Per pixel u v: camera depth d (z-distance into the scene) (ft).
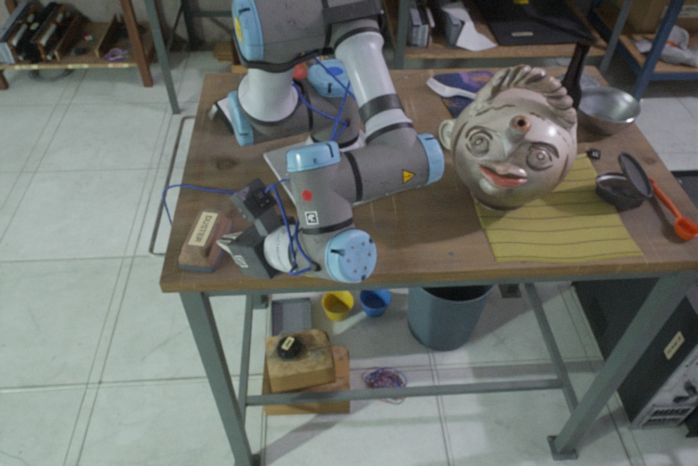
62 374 5.529
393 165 2.111
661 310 3.485
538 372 5.647
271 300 6.209
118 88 9.134
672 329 4.537
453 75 4.334
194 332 3.302
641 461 5.038
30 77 9.251
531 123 2.833
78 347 5.745
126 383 5.475
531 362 5.725
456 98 4.109
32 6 9.307
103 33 9.495
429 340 5.685
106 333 5.870
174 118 8.581
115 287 6.300
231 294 3.111
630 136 3.833
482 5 9.323
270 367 4.864
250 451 4.766
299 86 2.929
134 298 6.192
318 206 2.051
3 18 9.691
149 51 9.185
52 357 5.659
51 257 6.584
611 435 5.202
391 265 2.982
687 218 3.192
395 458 5.014
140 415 5.249
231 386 3.921
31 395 5.368
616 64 9.989
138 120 8.526
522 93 2.961
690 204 3.363
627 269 3.060
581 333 5.984
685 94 9.338
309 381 4.964
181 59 9.819
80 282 6.333
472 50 8.348
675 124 8.726
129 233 6.877
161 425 5.186
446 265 2.989
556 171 2.887
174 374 5.553
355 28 2.224
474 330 5.984
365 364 5.672
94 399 5.352
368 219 3.221
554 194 3.398
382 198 3.348
